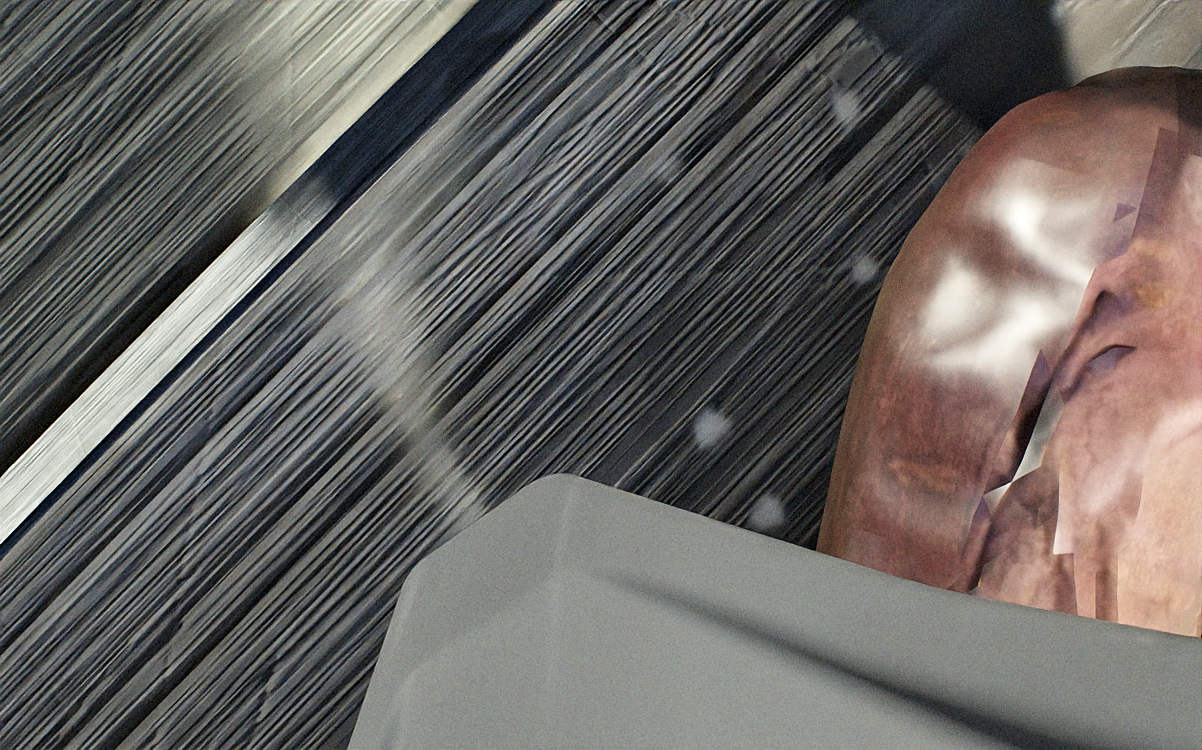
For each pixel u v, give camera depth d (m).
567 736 0.077
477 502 0.293
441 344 0.290
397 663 0.092
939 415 0.259
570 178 0.292
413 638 0.093
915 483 0.261
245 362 0.284
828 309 0.302
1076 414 0.248
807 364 0.302
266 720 0.289
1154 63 0.311
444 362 0.291
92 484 0.282
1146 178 0.249
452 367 0.291
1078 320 0.248
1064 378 0.249
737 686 0.070
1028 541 0.251
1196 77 0.258
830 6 0.299
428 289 0.289
